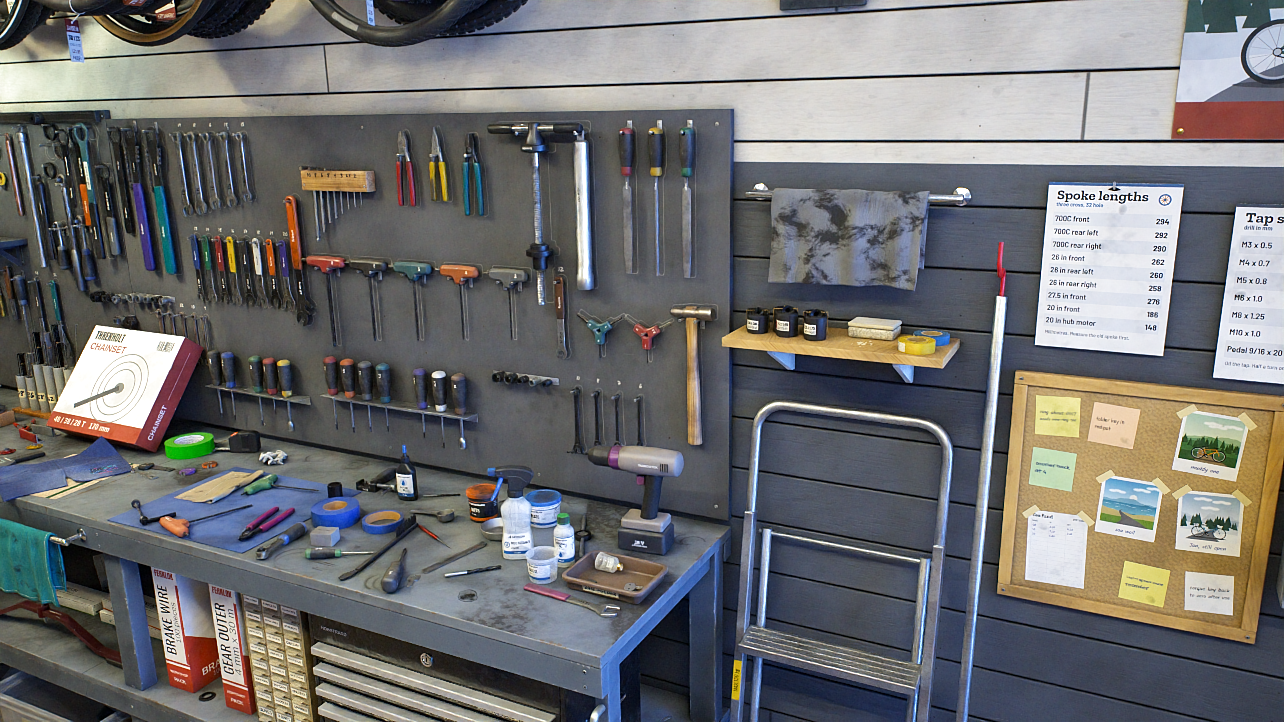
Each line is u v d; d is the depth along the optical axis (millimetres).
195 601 2385
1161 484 1748
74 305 3090
